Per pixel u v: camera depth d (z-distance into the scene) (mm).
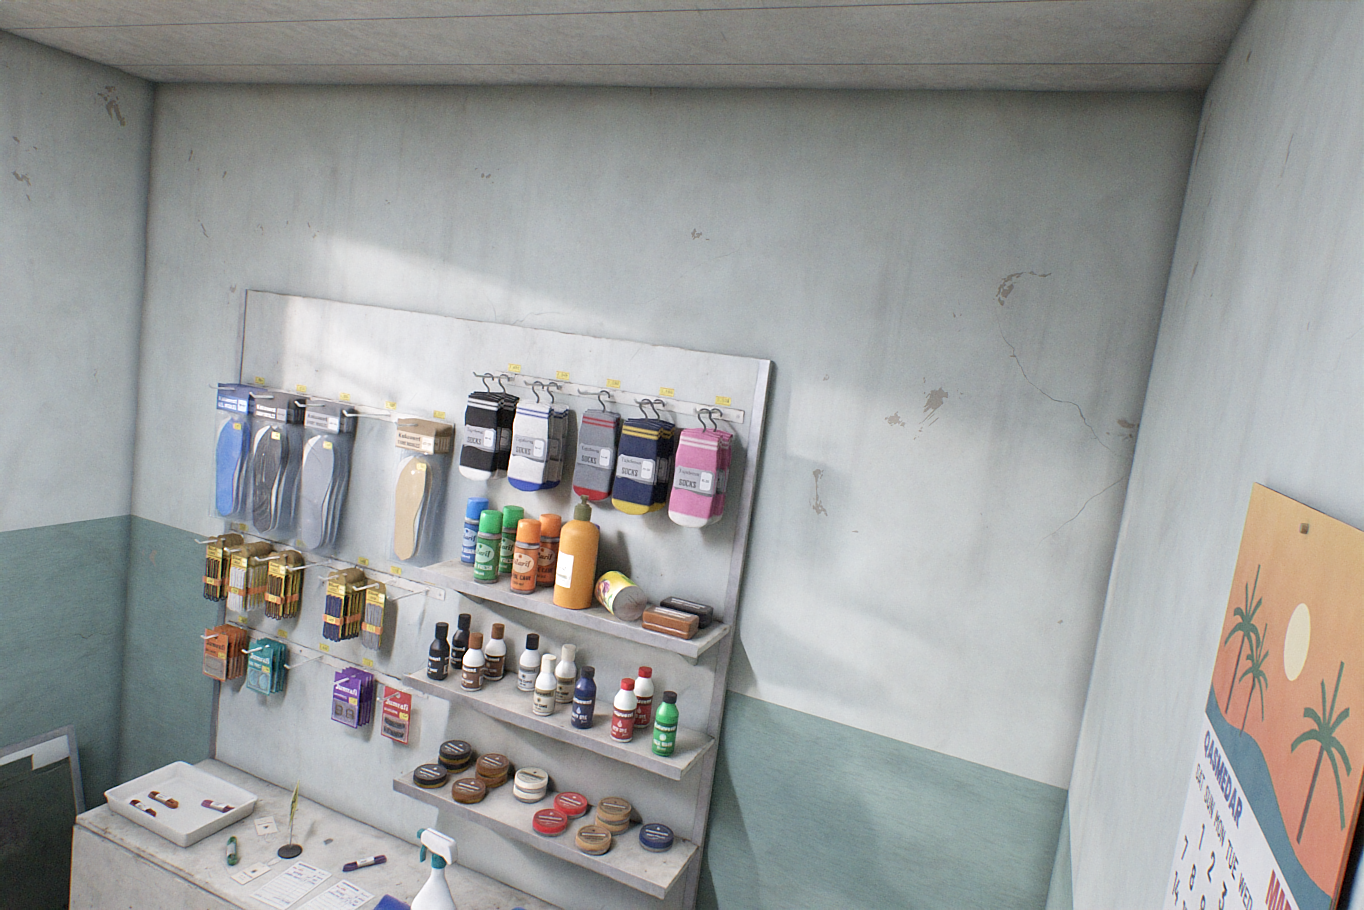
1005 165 1571
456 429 2062
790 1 1294
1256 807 487
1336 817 377
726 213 1786
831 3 1282
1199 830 599
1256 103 939
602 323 1915
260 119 2278
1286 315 648
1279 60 854
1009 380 1591
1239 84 1083
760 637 1814
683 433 1711
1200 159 1338
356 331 2165
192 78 2318
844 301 1701
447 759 2026
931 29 1330
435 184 2070
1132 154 1491
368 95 2133
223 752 2450
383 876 2060
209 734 2501
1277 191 756
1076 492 1558
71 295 2320
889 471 1687
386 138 2119
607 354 1891
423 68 1923
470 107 2018
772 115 1736
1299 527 491
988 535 1622
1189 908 588
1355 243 518
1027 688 1611
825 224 1707
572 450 1940
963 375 1622
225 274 2363
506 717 1826
